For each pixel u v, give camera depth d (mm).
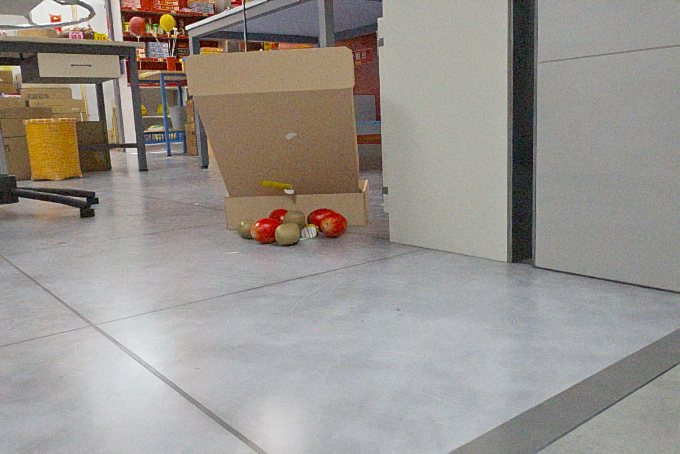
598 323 659
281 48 4688
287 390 526
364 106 3471
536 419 454
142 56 7550
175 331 696
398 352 602
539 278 853
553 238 878
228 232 1351
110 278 967
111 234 1395
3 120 3268
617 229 801
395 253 1057
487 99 941
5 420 494
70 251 1210
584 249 842
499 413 469
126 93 7501
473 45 948
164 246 1219
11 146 3309
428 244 1085
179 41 8074
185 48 7908
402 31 1062
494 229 965
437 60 1009
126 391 539
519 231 951
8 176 1767
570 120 832
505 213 944
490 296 777
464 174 998
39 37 3240
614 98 780
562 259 871
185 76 5828
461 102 982
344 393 516
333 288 849
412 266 957
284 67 1096
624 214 791
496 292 794
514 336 632
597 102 798
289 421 471
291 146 1229
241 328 696
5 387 560
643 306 710
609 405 471
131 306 805
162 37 7844
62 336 696
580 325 656
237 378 557
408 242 1124
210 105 1141
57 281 963
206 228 1420
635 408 467
